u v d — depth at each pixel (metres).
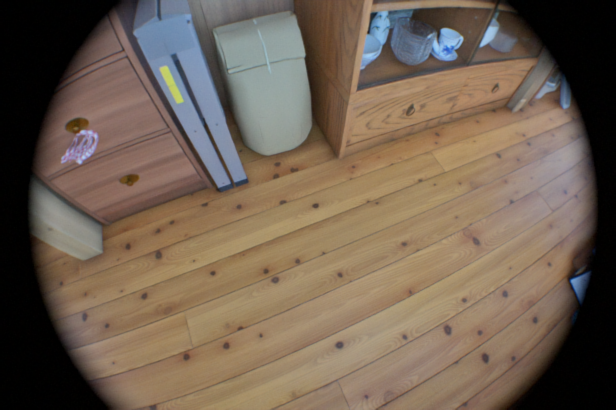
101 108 0.467
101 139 0.524
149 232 0.776
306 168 0.902
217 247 0.759
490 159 0.941
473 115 1.055
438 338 0.649
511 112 1.081
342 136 0.812
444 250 0.766
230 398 0.577
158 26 0.372
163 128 0.581
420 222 0.809
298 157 0.923
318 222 0.803
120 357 0.604
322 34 0.676
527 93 0.991
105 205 0.698
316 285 0.713
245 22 0.643
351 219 0.810
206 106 0.555
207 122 0.593
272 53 0.661
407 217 0.817
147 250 0.749
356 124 0.787
